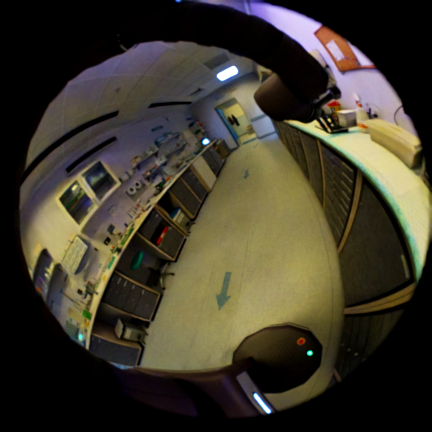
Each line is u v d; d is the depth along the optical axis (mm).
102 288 732
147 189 2221
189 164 2572
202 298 1161
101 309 804
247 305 888
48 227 439
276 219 1428
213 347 652
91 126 879
